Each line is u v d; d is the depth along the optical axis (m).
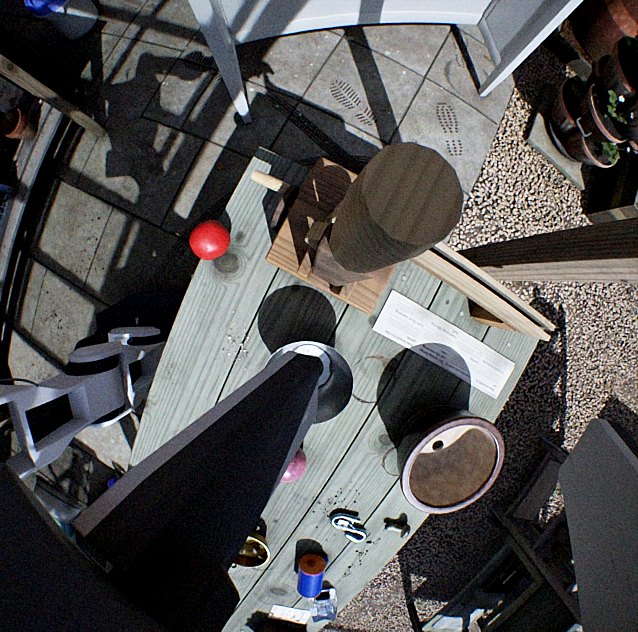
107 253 1.174
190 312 0.476
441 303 0.486
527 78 1.083
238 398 0.053
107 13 0.949
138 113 1.071
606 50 0.876
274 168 0.444
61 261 1.167
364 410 0.511
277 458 0.058
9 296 1.179
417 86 1.096
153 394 0.497
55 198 1.115
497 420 1.357
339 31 1.037
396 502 0.547
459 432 0.489
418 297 0.483
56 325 1.215
